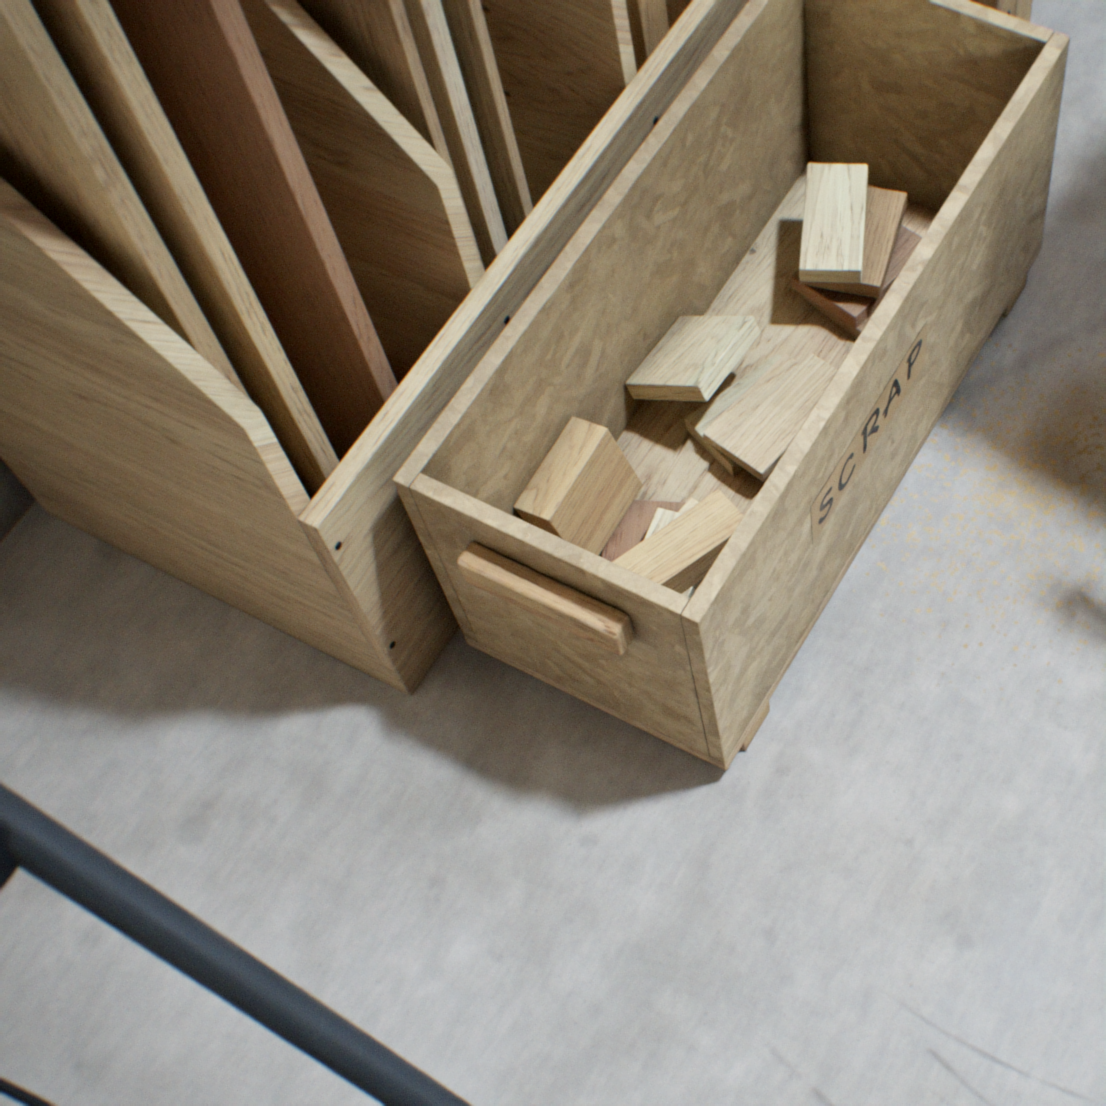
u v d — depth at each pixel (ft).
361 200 4.430
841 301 5.371
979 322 5.308
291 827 4.949
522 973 4.732
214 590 5.210
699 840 4.878
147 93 3.415
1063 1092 4.529
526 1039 4.651
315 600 4.761
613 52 4.720
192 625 5.251
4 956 4.816
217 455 4.145
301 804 4.978
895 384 4.733
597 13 4.616
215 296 3.960
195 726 5.102
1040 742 4.964
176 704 5.136
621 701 4.835
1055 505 5.303
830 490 4.602
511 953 4.758
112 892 2.191
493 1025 4.672
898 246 5.455
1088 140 5.931
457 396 4.386
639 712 4.837
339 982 4.743
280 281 4.263
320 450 4.529
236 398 3.881
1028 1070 4.558
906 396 4.901
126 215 3.592
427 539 4.519
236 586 5.047
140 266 3.736
